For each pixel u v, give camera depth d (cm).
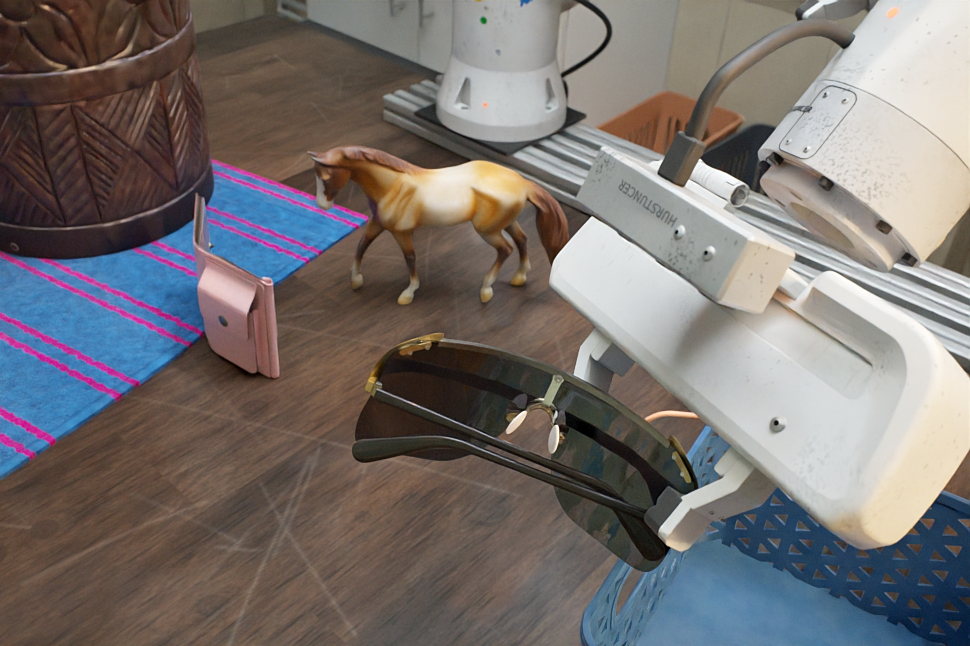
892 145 34.2
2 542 60.3
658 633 56.2
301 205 95.0
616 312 41.4
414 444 38.5
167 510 63.0
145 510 62.9
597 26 195.5
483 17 95.3
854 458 31.6
